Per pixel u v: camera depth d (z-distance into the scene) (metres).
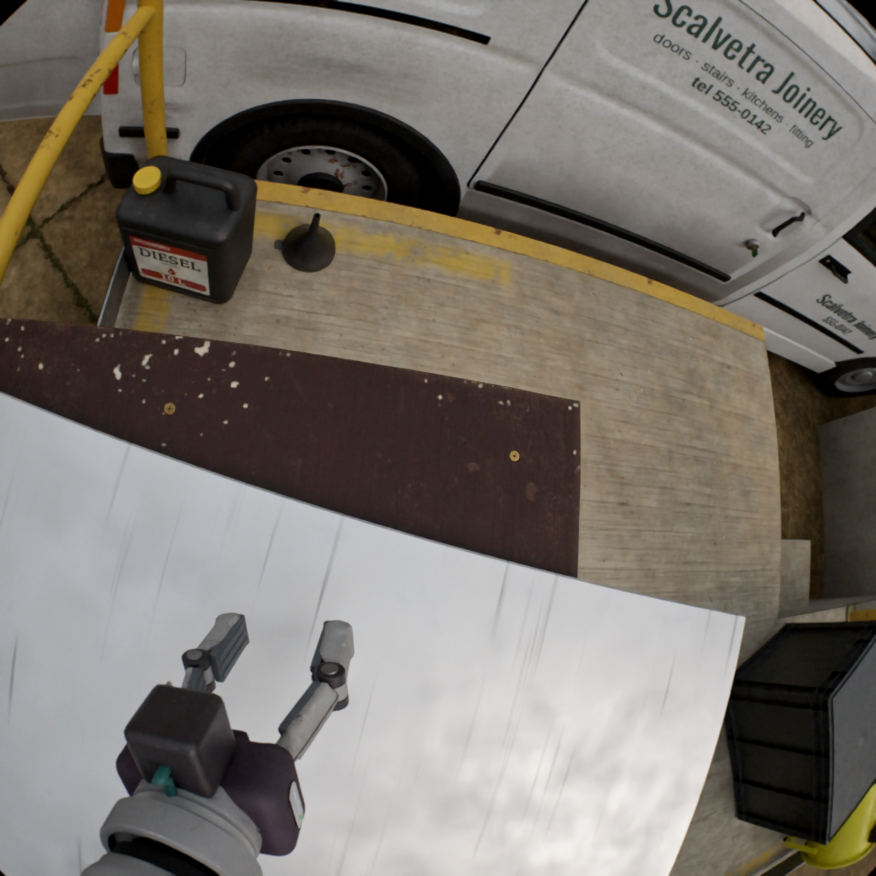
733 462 1.492
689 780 0.331
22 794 0.191
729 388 1.548
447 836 0.271
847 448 2.417
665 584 1.326
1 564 0.223
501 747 0.294
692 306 1.559
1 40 0.726
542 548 0.344
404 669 0.287
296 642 0.272
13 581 0.224
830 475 2.523
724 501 1.450
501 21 0.905
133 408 0.281
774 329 2.093
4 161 1.490
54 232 1.548
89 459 0.253
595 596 0.333
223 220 0.862
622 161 1.286
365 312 1.208
